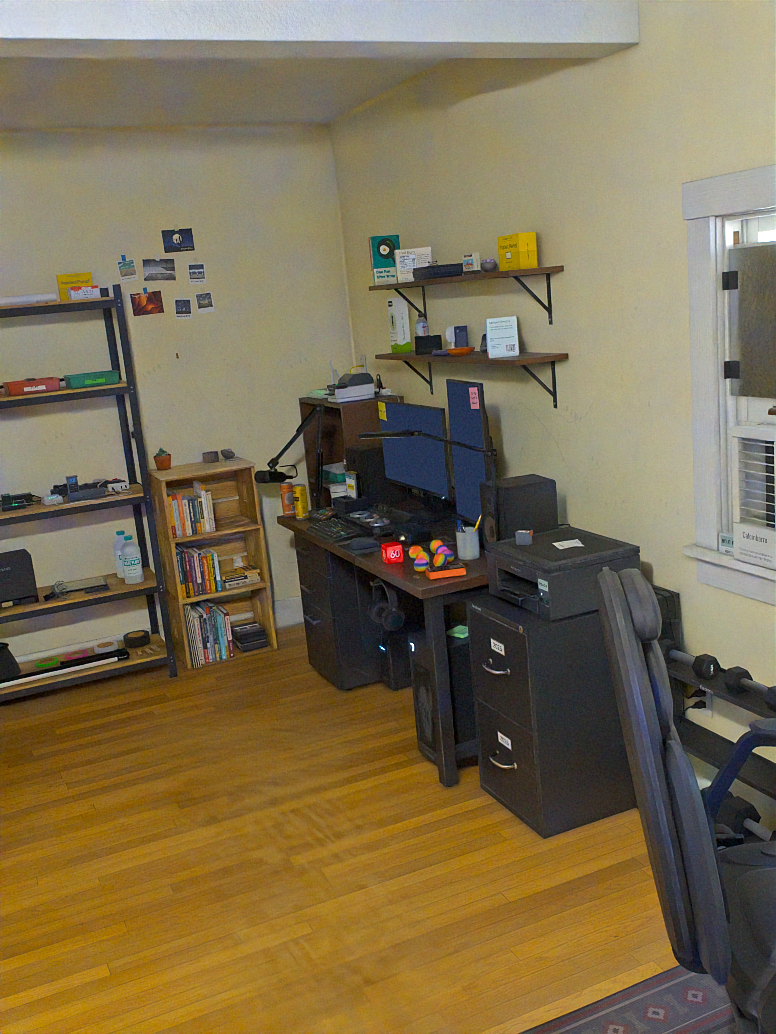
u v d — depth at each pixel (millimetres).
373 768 3721
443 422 3952
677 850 1599
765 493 2768
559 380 3649
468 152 3952
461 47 2805
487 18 2762
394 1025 2409
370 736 3992
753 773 2835
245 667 4888
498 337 3664
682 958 1849
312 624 4636
